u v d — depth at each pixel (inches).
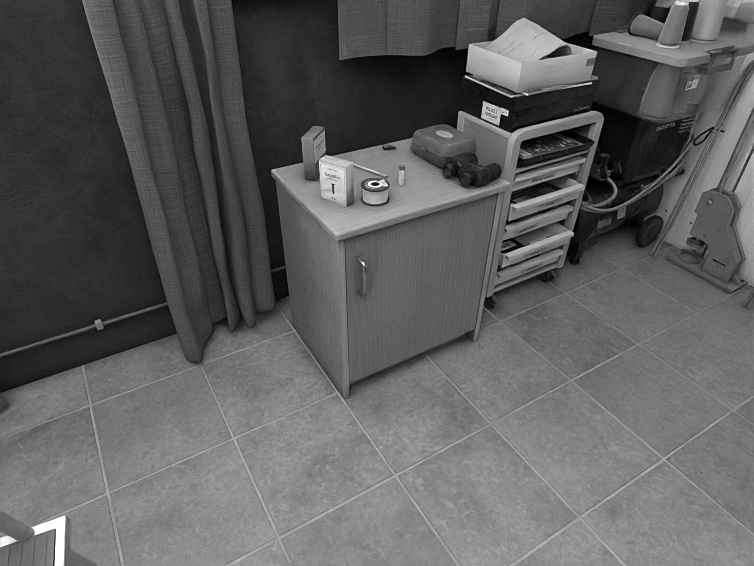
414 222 48.31
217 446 52.15
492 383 59.13
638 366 61.44
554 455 51.61
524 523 46.01
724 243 72.11
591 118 59.27
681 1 57.39
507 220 67.67
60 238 52.09
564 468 50.45
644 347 64.08
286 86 55.81
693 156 75.68
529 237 70.62
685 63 55.77
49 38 43.21
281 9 51.41
